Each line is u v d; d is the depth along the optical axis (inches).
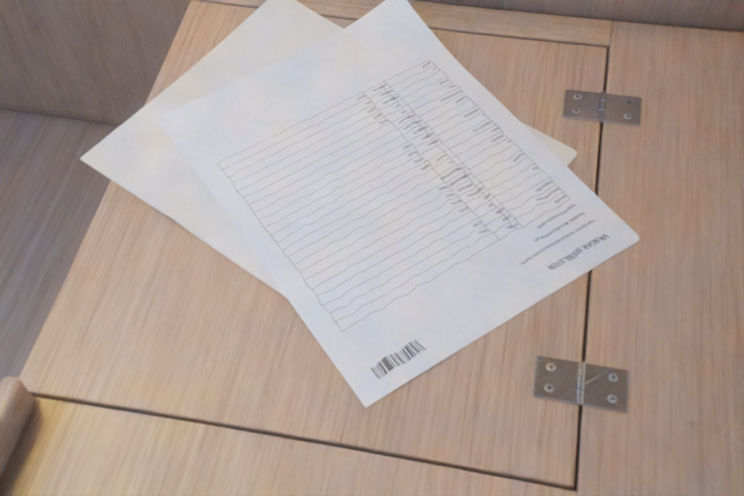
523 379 22.43
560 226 24.93
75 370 22.94
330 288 23.98
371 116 27.35
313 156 26.55
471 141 26.68
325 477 21.19
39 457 21.71
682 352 22.73
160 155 26.77
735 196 25.35
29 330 58.56
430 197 25.58
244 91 28.08
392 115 27.34
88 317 23.79
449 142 26.66
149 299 24.03
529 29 29.30
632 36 28.95
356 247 24.69
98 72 64.08
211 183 25.98
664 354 22.71
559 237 24.73
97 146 27.04
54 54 63.54
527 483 20.98
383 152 26.52
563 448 21.42
